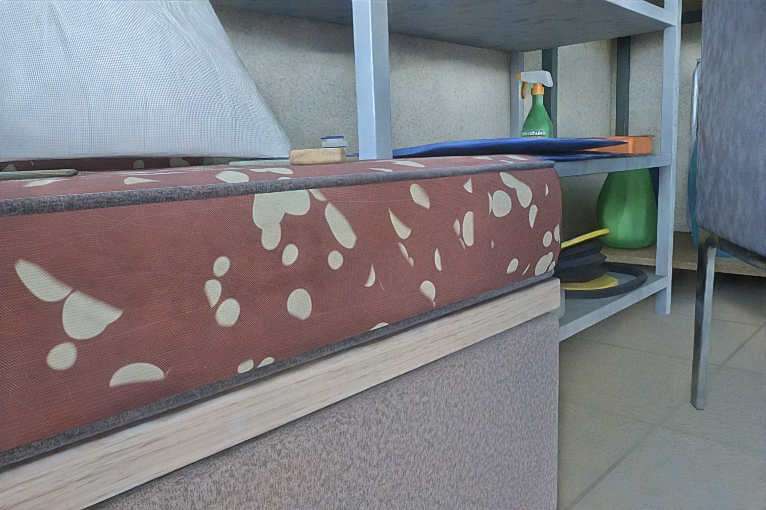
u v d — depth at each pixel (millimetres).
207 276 272
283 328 305
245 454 310
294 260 306
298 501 336
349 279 335
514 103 1711
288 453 327
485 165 431
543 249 488
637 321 1461
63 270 227
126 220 247
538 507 543
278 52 1149
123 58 535
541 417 531
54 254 225
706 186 861
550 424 545
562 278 1362
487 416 468
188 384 274
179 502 282
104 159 797
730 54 751
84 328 235
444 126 1527
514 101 1710
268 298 297
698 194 910
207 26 642
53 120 489
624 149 1366
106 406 247
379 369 377
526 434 515
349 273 335
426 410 412
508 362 483
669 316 1492
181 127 568
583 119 2064
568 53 1950
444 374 424
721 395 1015
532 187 470
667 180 1453
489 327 462
